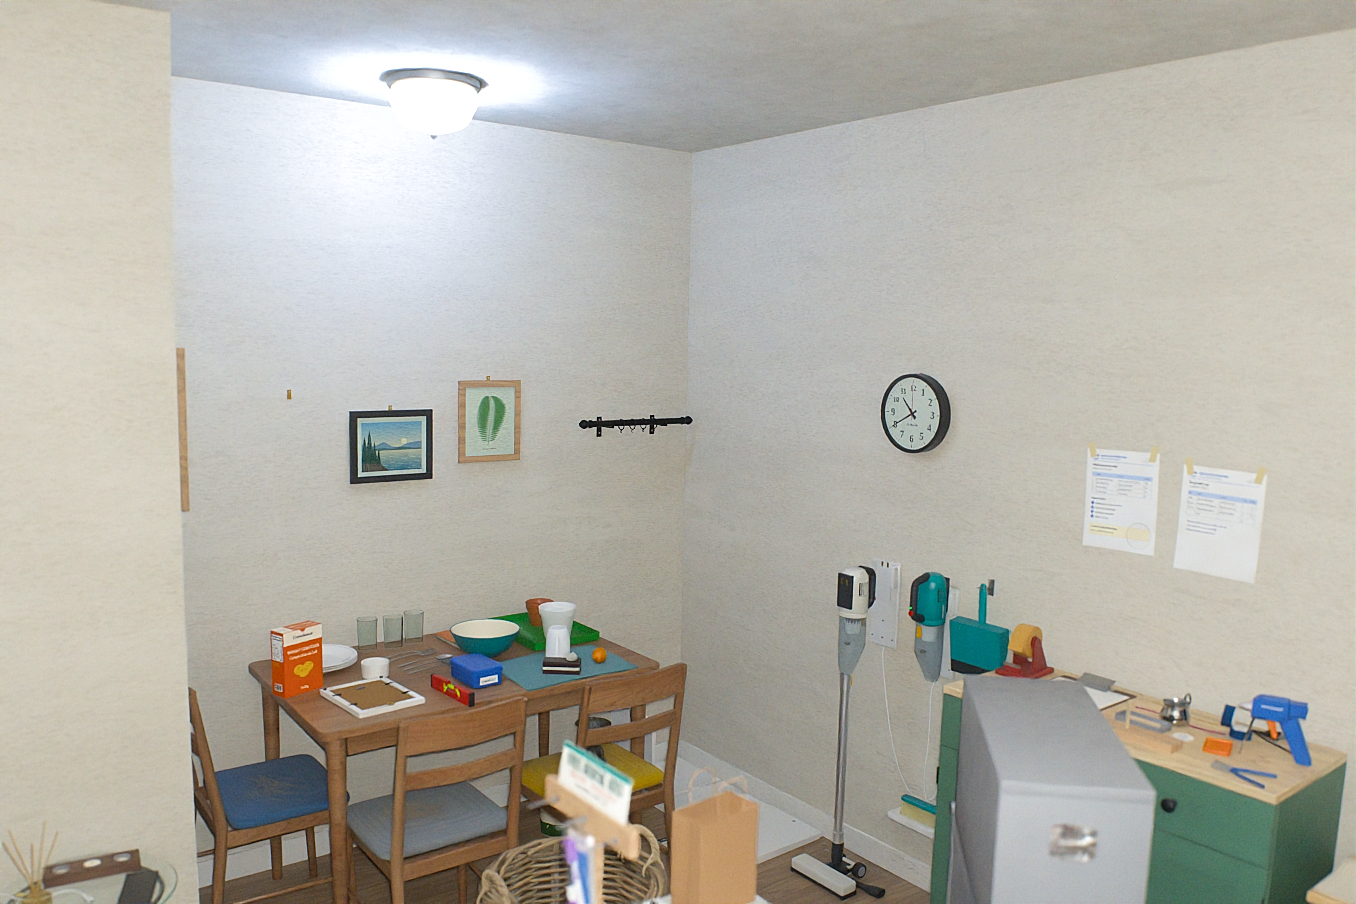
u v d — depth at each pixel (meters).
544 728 4.062
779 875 3.606
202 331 3.247
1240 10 2.272
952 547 3.372
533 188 3.896
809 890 3.509
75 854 2.547
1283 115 2.494
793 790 4.036
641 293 4.242
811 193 3.790
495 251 3.830
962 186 3.264
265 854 3.529
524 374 3.958
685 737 4.574
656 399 4.345
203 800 3.138
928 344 3.406
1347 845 2.459
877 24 2.488
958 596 3.350
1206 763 2.367
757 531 4.125
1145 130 2.778
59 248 2.394
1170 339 2.758
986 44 2.624
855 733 3.758
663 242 4.281
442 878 3.529
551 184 3.940
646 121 3.701
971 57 2.750
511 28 2.591
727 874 1.990
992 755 1.918
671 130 3.854
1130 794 1.771
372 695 3.107
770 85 3.128
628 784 1.656
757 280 4.046
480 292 3.811
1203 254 2.674
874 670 3.669
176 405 2.589
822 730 3.892
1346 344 2.414
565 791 1.778
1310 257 2.466
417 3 2.399
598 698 3.037
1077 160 2.944
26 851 2.478
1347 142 2.384
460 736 2.755
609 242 4.124
